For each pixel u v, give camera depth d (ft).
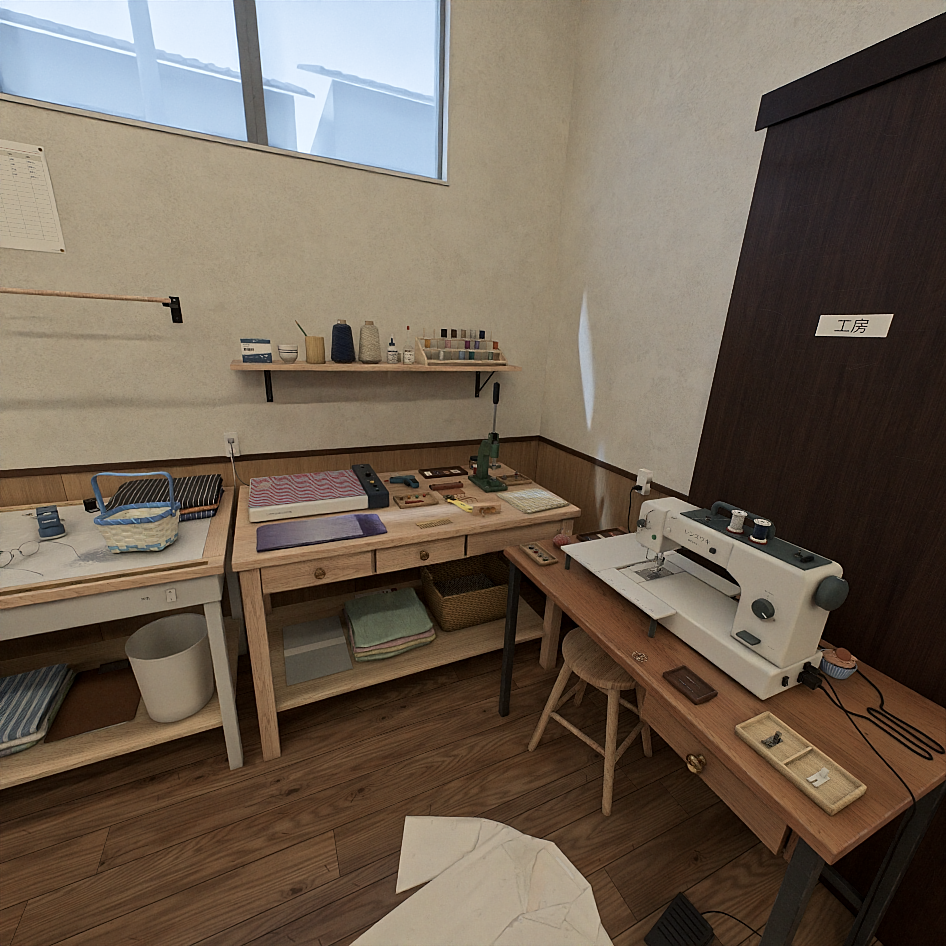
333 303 6.046
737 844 4.501
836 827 2.342
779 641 3.061
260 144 5.352
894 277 3.314
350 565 4.813
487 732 5.602
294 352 5.532
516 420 7.812
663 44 5.083
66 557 4.194
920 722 3.024
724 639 3.367
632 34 5.460
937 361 3.146
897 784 2.589
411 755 5.259
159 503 4.582
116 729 4.700
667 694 3.149
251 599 4.468
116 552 4.265
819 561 3.036
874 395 3.481
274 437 6.250
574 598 4.238
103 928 3.697
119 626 6.165
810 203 3.760
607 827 4.593
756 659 3.172
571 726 4.997
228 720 4.801
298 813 4.594
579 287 6.746
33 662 5.548
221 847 4.277
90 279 4.969
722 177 4.590
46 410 5.152
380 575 7.623
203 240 5.271
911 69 3.117
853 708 3.110
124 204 4.900
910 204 3.203
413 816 4.587
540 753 5.357
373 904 3.906
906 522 3.377
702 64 4.684
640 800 4.873
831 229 3.641
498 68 6.020
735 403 4.504
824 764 2.668
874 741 2.860
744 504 4.514
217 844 4.300
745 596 3.255
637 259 5.686
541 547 5.127
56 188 4.654
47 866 4.090
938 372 3.146
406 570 7.809
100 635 6.102
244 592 4.418
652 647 3.618
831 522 3.826
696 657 3.529
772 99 3.922
